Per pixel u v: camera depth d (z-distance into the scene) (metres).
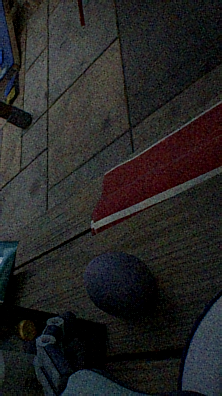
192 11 1.440
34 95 2.528
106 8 2.008
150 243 0.364
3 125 2.893
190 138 0.706
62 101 2.163
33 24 2.906
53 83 2.326
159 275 0.345
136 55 1.671
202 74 1.317
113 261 0.328
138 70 1.631
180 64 1.422
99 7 2.077
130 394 0.173
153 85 1.522
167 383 0.309
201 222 0.322
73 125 1.984
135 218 0.391
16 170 2.456
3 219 2.434
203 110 0.722
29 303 0.525
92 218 0.849
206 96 1.273
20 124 2.462
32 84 2.607
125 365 0.352
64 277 0.470
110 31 1.912
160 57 1.530
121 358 0.378
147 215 0.377
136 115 1.564
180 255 0.331
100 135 1.747
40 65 2.574
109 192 0.862
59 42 2.410
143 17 1.701
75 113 2.000
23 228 1.229
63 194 1.888
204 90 1.287
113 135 1.661
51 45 2.505
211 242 0.309
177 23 1.495
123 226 0.403
